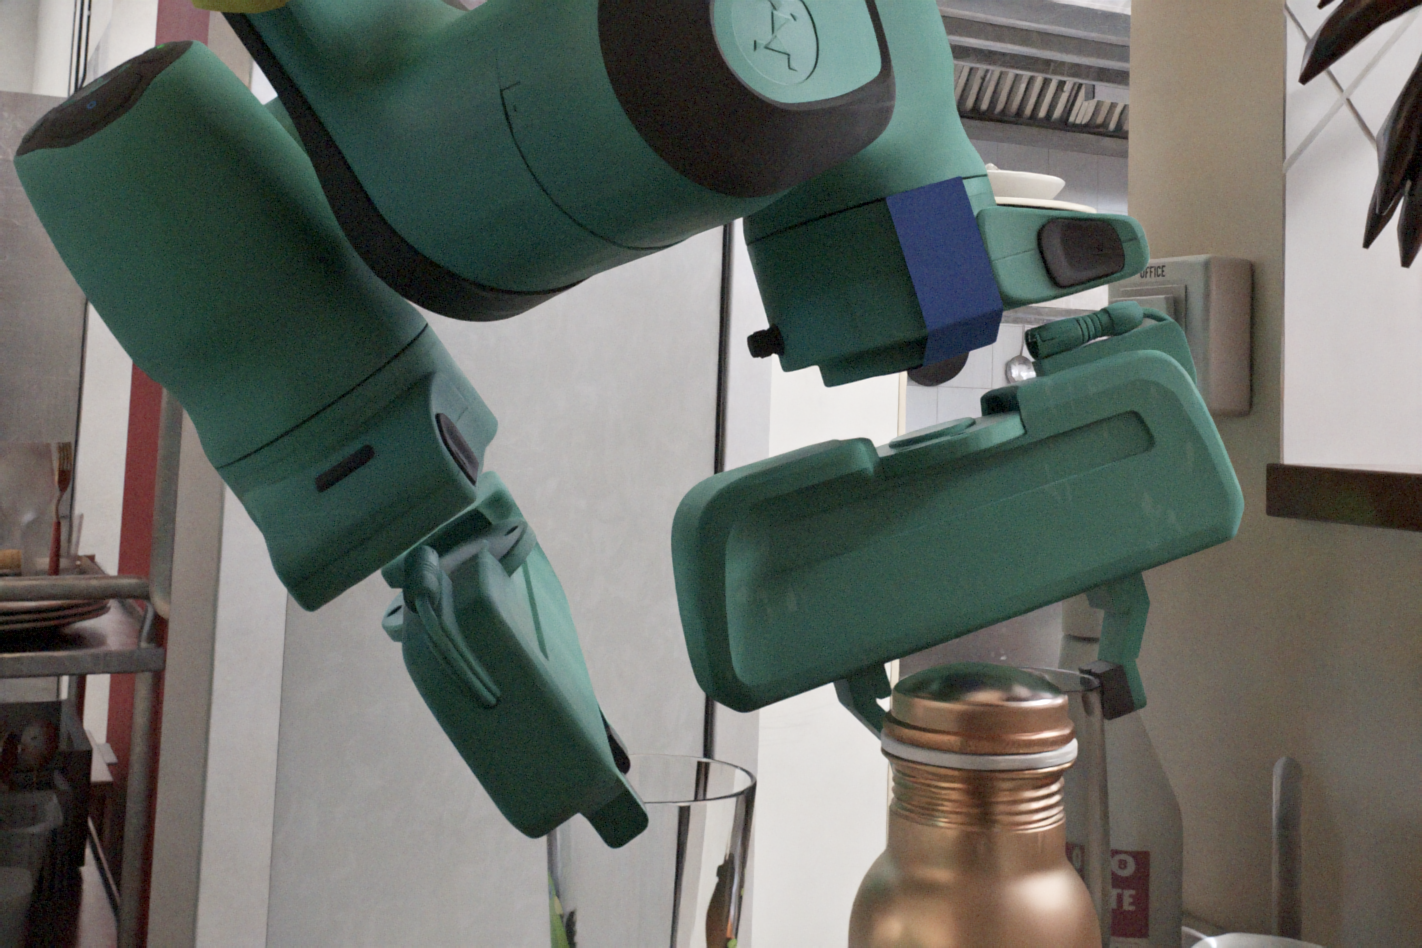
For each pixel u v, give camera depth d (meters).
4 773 1.870
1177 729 0.907
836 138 0.490
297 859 1.136
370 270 0.572
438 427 0.532
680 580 0.544
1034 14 2.125
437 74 0.503
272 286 0.534
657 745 1.524
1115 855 0.777
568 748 0.513
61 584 1.598
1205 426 0.578
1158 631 0.926
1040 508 0.557
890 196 0.528
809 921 1.769
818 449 0.542
